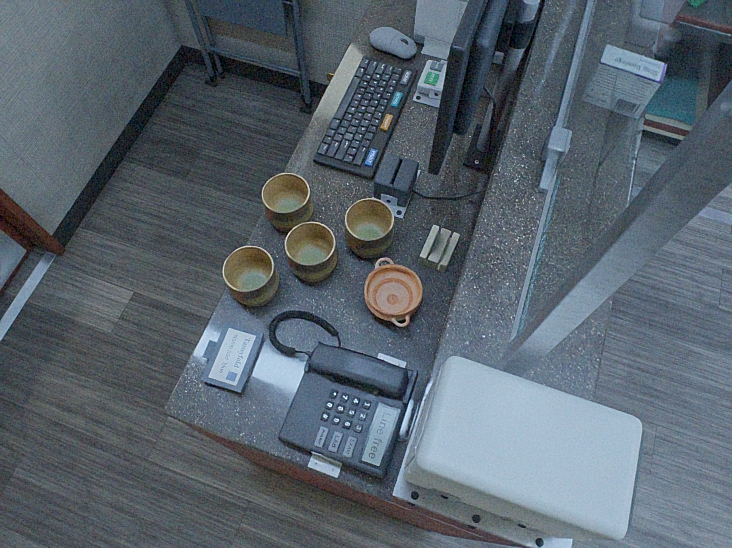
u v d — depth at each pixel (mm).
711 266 1835
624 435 502
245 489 1538
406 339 953
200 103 2121
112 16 1726
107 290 1790
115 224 1894
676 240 1876
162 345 1713
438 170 882
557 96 900
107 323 1743
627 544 1480
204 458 1572
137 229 1886
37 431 1601
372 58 1211
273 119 2089
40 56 1508
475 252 778
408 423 893
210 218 1905
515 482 485
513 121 877
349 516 1510
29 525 1494
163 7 1955
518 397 517
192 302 1774
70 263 1831
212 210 1919
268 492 1535
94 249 1853
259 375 926
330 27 1799
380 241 956
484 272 765
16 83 1461
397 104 1149
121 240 1868
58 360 1691
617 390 1658
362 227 1033
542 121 878
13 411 1624
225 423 892
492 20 722
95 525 1496
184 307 1767
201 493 1533
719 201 1943
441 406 514
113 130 1910
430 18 1172
